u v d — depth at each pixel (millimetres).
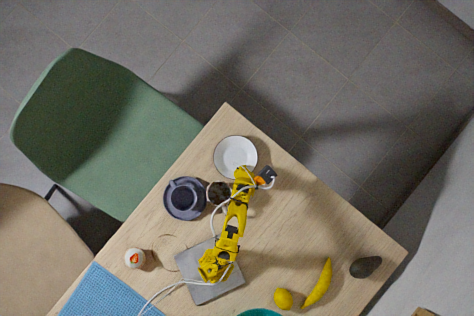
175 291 2022
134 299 2017
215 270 1941
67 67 2012
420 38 2841
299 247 2032
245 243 2033
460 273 1615
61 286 2294
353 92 2822
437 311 1569
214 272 1940
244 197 1856
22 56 2835
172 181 1976
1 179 2794
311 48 2837
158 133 2337
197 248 2017
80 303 2016
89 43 2839
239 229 1808
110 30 2843
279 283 2023
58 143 2208
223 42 2839
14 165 2798
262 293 2021
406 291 1871
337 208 2041
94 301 2017
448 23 2846
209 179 2048
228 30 2843
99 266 2025
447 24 2845
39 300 2291
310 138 2807
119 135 2340
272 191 2045
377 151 2803
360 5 2852
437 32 2843
